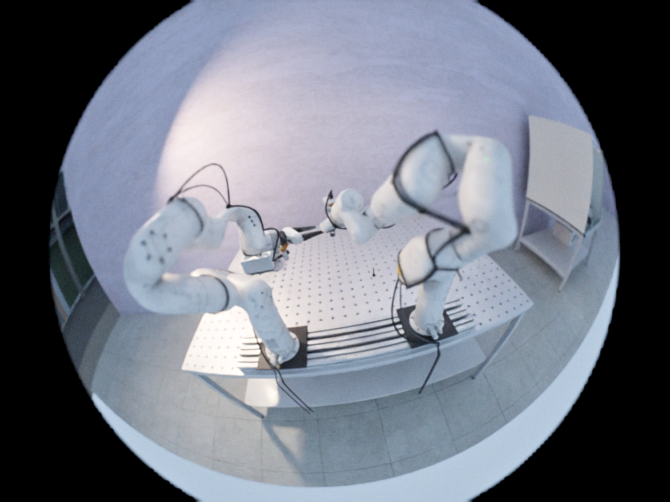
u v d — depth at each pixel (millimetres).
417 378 972
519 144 1445
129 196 1296
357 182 1584
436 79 1155
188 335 1748
